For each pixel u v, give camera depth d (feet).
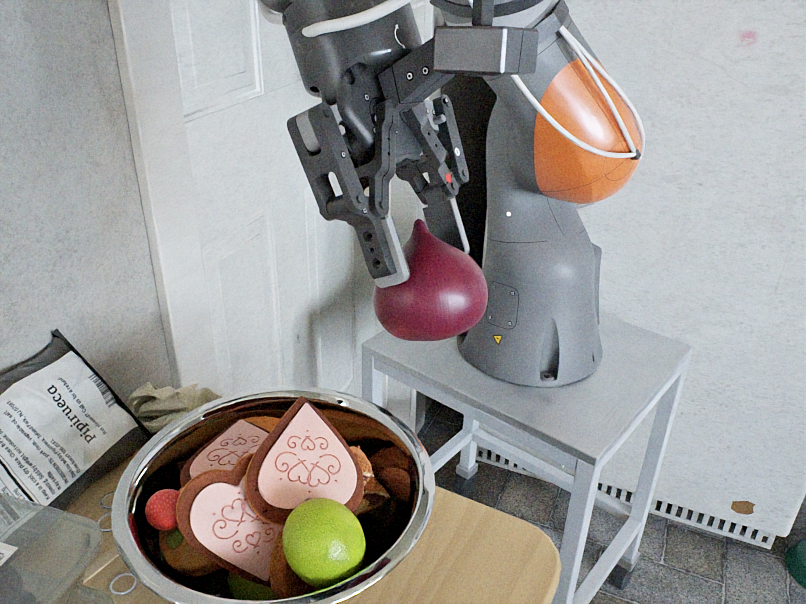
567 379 3.572
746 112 3.729
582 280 3.457
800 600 4.822
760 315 4.184
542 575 1.911
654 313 4.444
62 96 2.098
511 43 1.160
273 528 1.674
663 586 4.893
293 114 3.890
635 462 5.007
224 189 3.457
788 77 3.582
